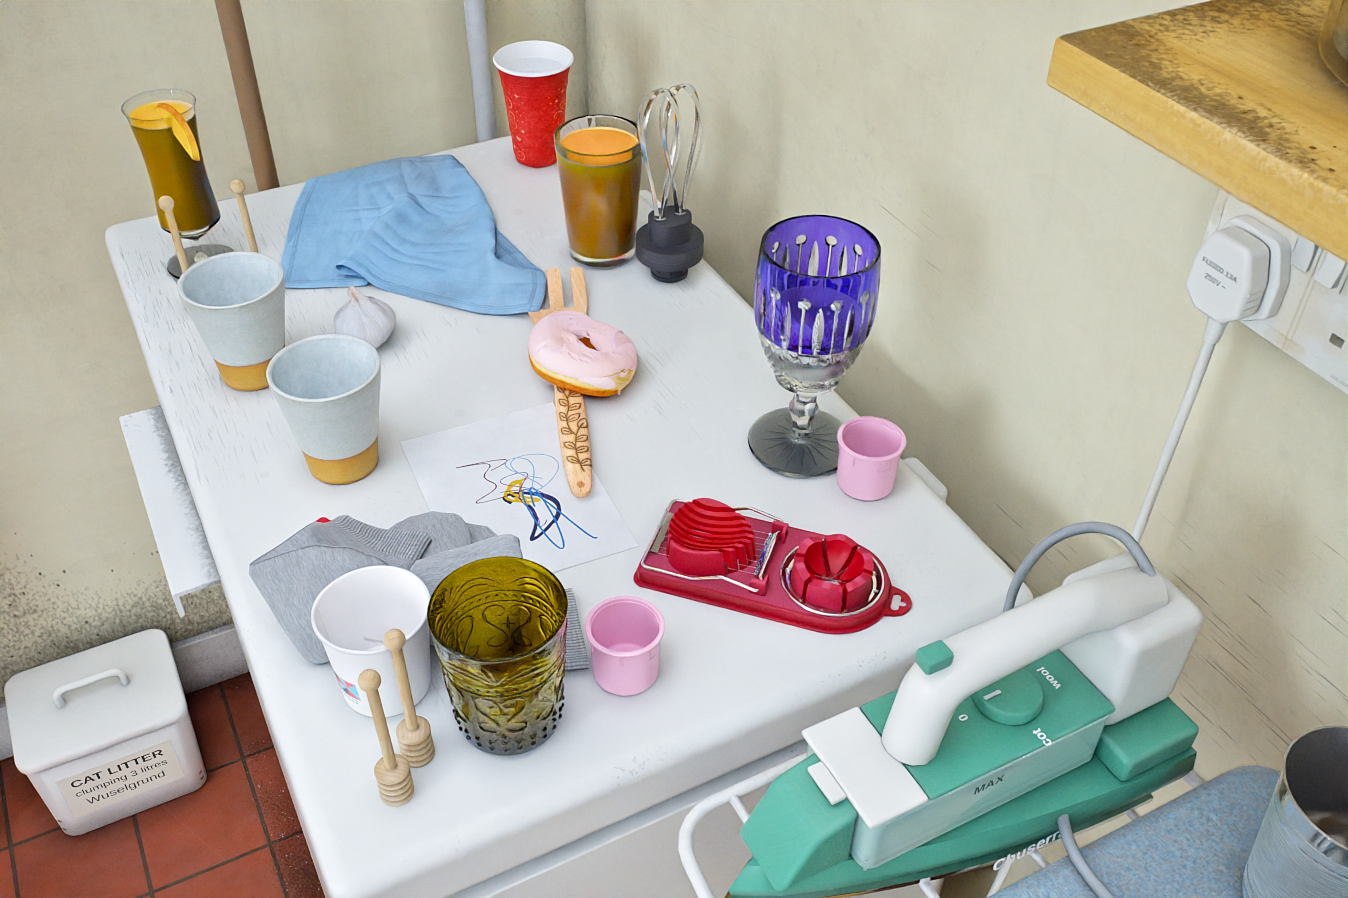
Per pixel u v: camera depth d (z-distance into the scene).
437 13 1.427
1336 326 0.665
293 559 0.793
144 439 1.012
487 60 1.440
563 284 1.151
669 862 0.846
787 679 0.810
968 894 1.307
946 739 0.670
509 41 1.489
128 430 1.020
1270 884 0.626
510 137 1.366
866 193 1.088
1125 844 0.690
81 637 1.715
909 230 1.047
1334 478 0.738
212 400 1.020
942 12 0.927
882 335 1.133
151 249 1.190
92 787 1.625
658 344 1.083
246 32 1.256
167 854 1.655
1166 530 0.878
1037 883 0.672
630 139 1.129
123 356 1.498
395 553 0.864
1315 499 0.755
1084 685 0.698
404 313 1.114
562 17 1.502
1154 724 0.712
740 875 0.668
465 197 1.254
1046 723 0.678
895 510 0.930
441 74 1.473
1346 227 0.389
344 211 1.241
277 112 1.409
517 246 1.199
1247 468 0.795
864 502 0.936
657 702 0.796
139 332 1.100
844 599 0.844
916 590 0.870
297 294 1.135
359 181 1.287
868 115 1.050
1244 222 0.687
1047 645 0.645
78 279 1.416
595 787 0.754
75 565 1.641
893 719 0.652
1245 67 0.455
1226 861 0.682
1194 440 0.829
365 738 0.773
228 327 0.972
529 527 0.912
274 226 1.223
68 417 1.511
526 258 1.179
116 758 1.613
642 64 1.413
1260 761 0.863
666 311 1.120
